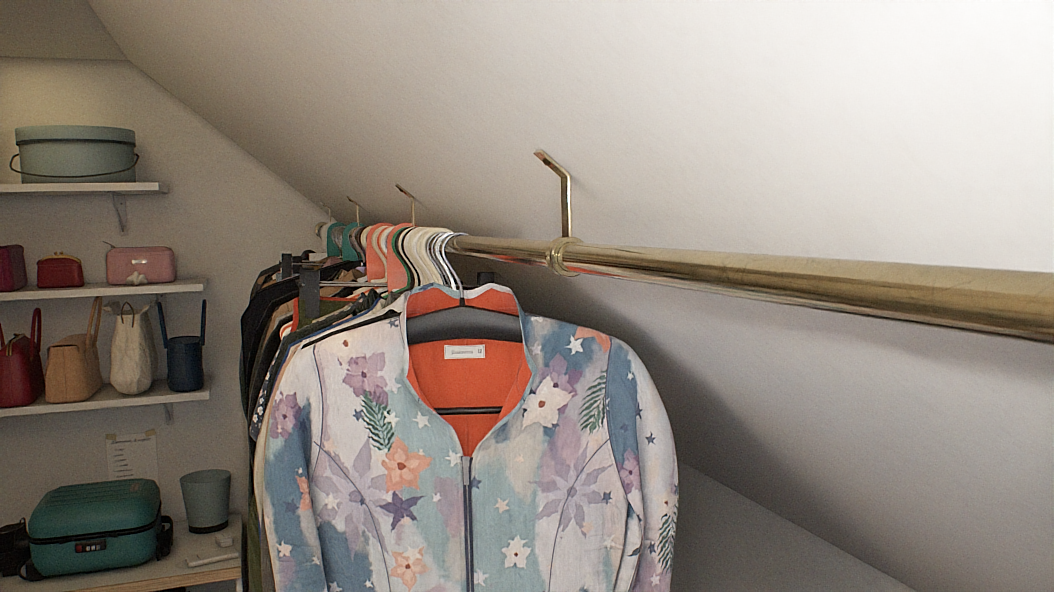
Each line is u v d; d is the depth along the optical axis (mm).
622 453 1107
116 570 2474
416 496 1099
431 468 1094
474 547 1112
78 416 2756
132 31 1919
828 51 345
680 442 2011
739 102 427
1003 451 624
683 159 536
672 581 2553
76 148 2403
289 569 1107
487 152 831
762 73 390
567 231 723
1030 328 289
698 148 507
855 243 482
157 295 2652
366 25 723
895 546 1311
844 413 820
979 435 627
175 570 2464
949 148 349
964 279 317
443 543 1104
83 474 2774
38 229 2677
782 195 489
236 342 2892
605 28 451
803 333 686
